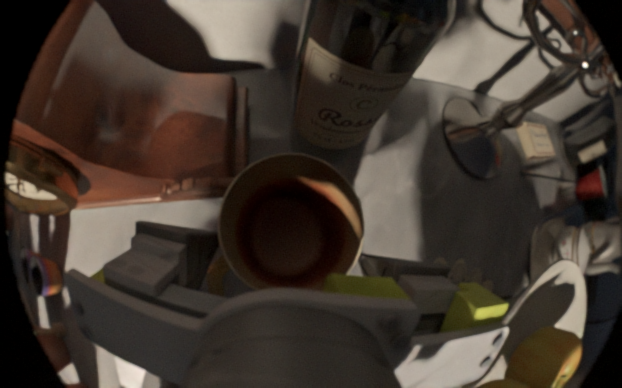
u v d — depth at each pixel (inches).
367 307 2.10
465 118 10.85
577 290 4.36
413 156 10.56
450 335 2.46
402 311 2.16
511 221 11.12
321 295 2.16
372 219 9.52
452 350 2.37
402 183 10.14
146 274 2.30
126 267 2.25
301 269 8.27
